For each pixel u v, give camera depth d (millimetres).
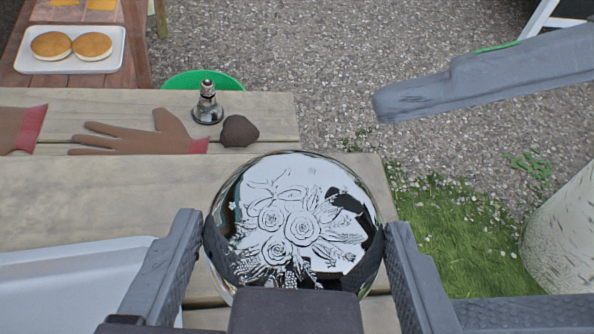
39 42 1125
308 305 101
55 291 293
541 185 1457
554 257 1141
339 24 1874
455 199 1364
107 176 360
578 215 1055
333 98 1572
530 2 2275
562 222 1106
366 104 1578
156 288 148
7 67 1114
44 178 350
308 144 1413
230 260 188
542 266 1184
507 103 1706
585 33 121
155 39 1632
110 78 1143
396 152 1452
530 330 165
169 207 350
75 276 299
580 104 1777
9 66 1117
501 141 1563
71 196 343
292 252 184
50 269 291
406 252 177
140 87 1118
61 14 1278
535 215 1273
